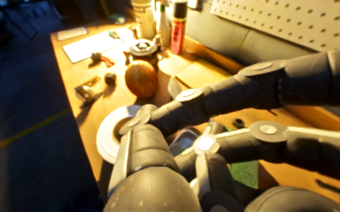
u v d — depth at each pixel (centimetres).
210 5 38.8
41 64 176.2
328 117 28.1
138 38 61.6
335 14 20.2
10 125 112.5
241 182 21.7
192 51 54.4
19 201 76.8
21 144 101.2
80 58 51.1
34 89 143.4
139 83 28.7
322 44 23.5
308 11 22.6
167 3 42.7
